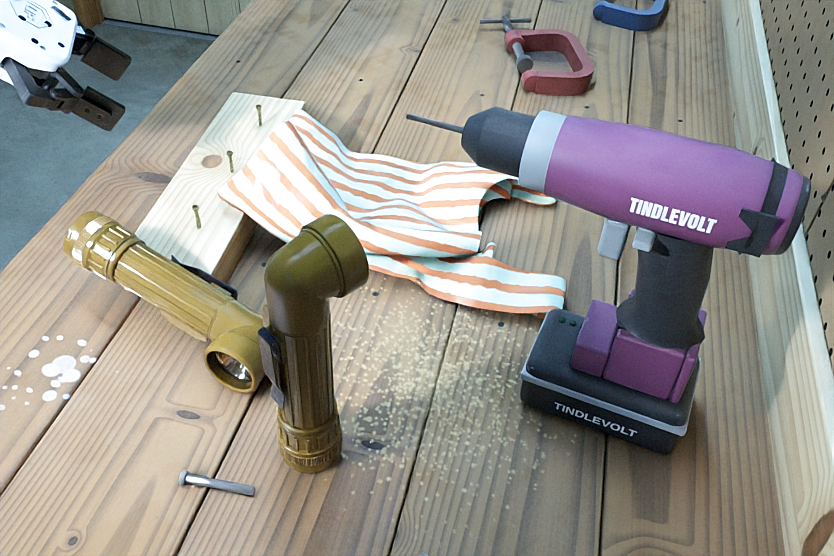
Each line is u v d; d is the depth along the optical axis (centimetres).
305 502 56.6
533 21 114.9
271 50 106.5
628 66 105.6
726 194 45.7
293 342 48.8
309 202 71.2
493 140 50.8
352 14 115.2
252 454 59.5
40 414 61.8
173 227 72.9
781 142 76.4
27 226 216.3
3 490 57.1
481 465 59.3
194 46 294.8
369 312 70.8
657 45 110.2
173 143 89.7
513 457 59.9
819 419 53.0
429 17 115.1
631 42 110.7
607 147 47.9
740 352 68.3
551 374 59.7
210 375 65.0
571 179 49.0
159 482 57.6
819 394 53.9
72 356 66.2
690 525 56.1
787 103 76.7
